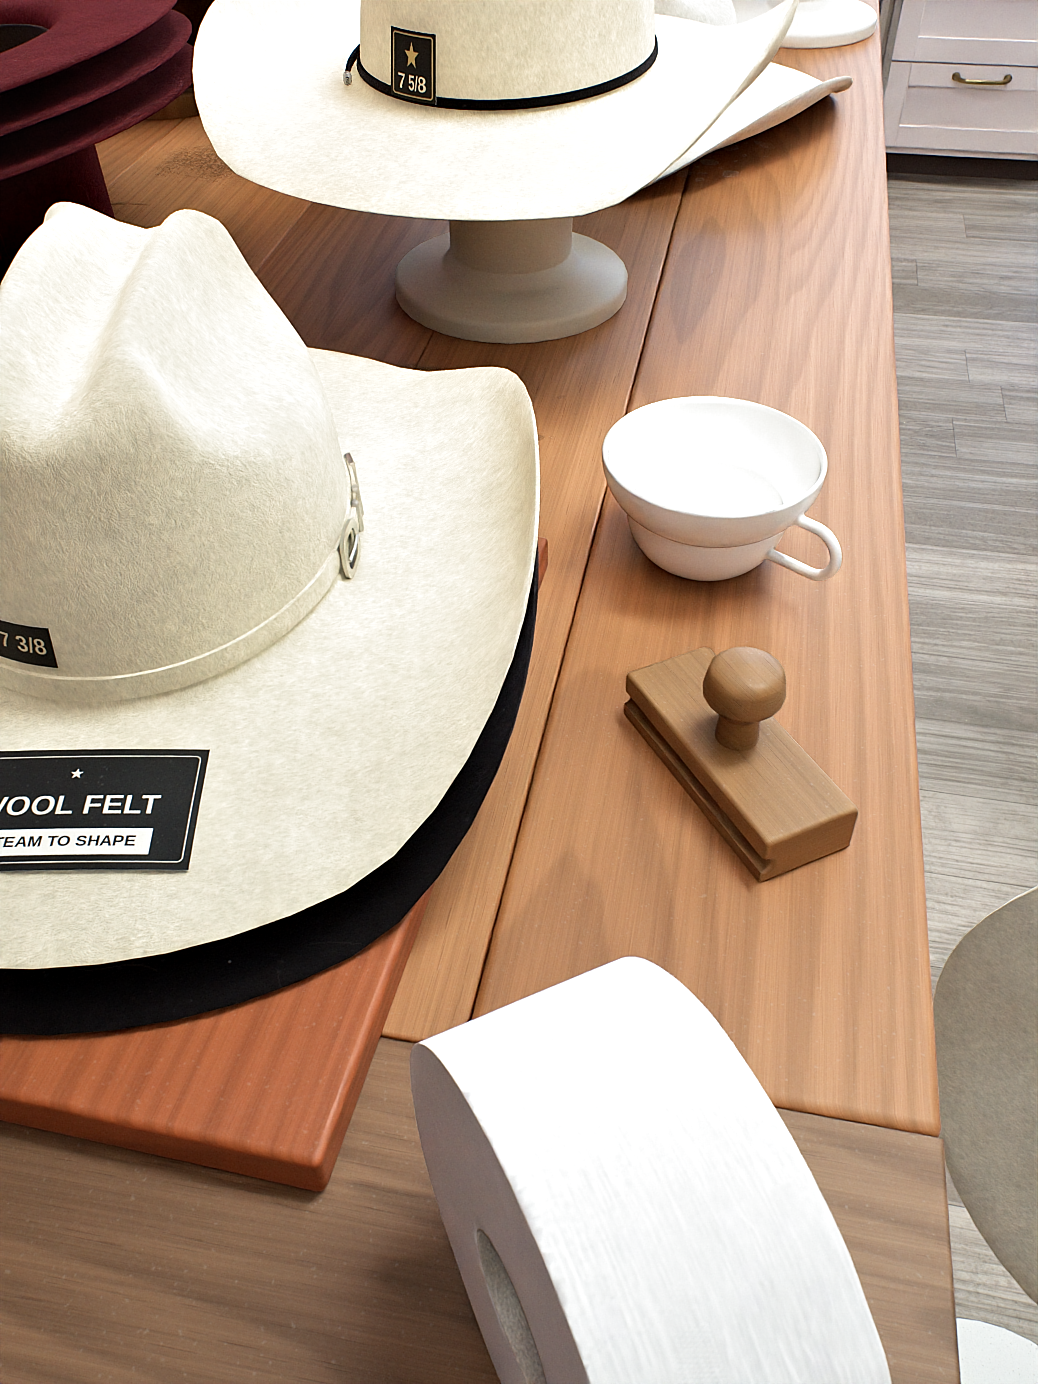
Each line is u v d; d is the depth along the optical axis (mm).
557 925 473
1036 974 629
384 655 488
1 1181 400
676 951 464
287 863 423
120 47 790
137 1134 396
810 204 989
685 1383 248
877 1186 398
